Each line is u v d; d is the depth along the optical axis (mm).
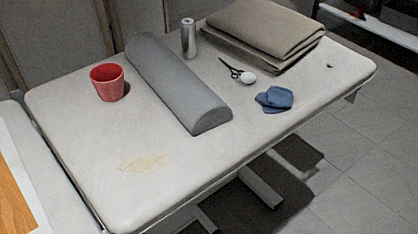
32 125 1140
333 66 1319
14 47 1476
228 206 1708
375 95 2260
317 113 1209
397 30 2446
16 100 1265
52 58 1543
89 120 1137
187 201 975
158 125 1115
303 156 1919
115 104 1187
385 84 2336
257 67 1319
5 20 1393
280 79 1269
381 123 2085
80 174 990
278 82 1257
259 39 1296
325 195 1745
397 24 2446
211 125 1091
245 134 1084
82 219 891
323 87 1234
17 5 1361
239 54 1367
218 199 1736
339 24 2873
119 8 1507
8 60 1501
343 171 1845
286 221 1649
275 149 1956
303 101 1184
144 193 939
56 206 913
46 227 872
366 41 2695
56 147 1072
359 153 1929
